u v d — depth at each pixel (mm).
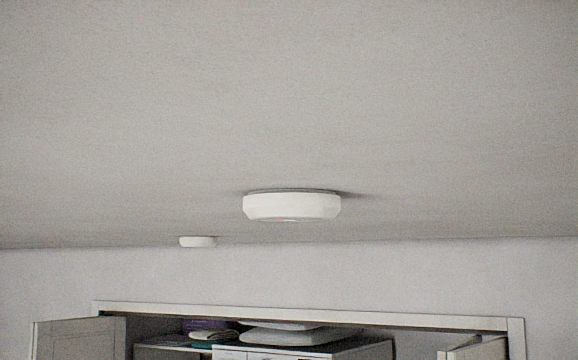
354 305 2659
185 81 341
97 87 352
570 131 473
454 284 2453
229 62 309
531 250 2324
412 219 1415
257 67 317
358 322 2625
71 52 294
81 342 3165
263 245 2942
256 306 2912
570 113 416
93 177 717
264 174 697
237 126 453
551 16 253
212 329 3535
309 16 252
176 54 297
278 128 460
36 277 3747
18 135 483
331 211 845
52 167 642
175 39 277
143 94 367
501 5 242
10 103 387
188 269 3154
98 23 259
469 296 2416
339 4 240
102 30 266
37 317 3690
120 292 3373
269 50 292
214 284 3056
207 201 996
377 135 486
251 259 2965
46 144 519
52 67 316
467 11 247
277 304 2855
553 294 2263
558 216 1336
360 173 691
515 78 337
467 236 2318
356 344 3233
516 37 276
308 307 2771
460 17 253
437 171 677
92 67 316
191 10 246
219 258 3063
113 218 1359
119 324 3357
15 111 407
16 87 352
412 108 402
